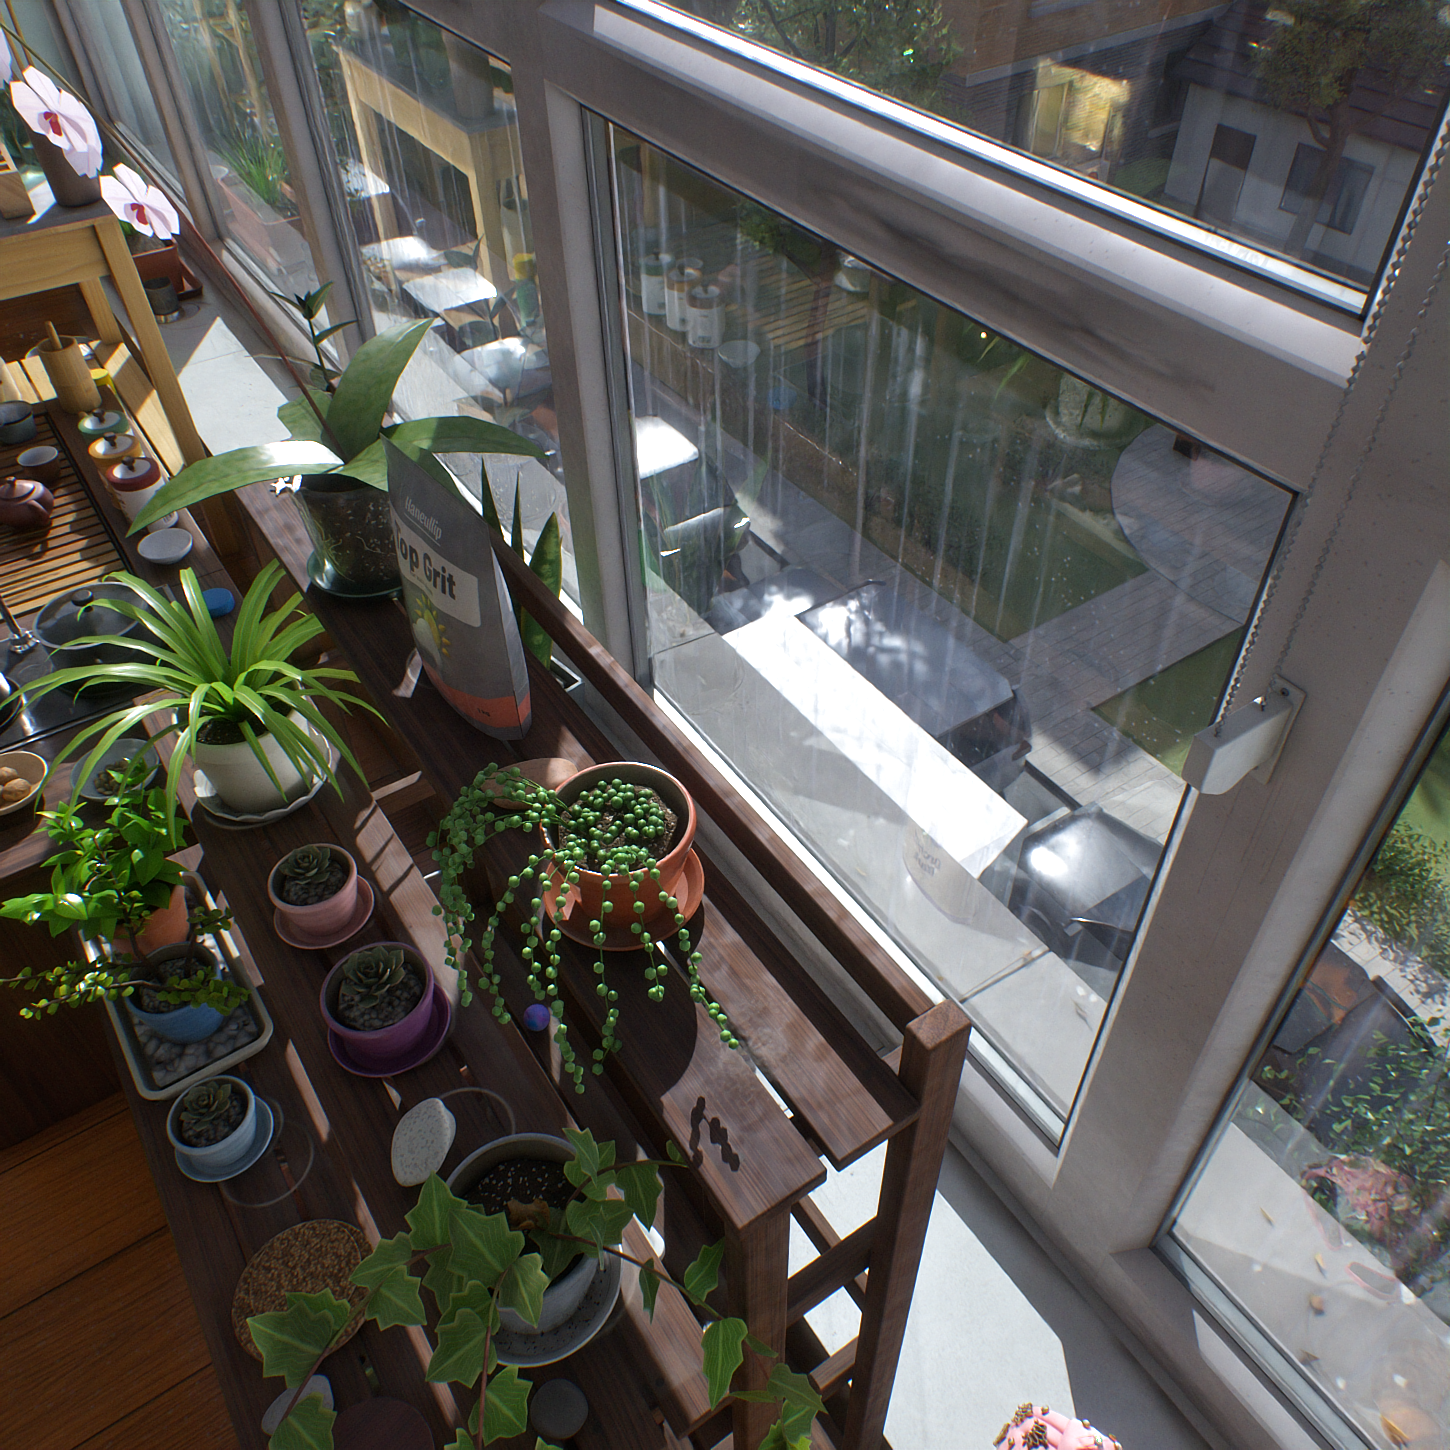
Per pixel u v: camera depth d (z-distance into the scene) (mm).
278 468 974
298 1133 1216
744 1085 716
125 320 3143
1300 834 834
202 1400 1470
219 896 1433
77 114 749
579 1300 825
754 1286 731
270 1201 1167
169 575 1856
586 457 1633
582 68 1234
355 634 1024
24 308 3608
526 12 1284
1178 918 978
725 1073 722
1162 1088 1092
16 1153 1701
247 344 3039
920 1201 822
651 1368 830
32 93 755
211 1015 1250
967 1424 1269
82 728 1616
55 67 3807
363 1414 993
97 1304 1553
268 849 1504
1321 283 716
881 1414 1131
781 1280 753
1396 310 636
